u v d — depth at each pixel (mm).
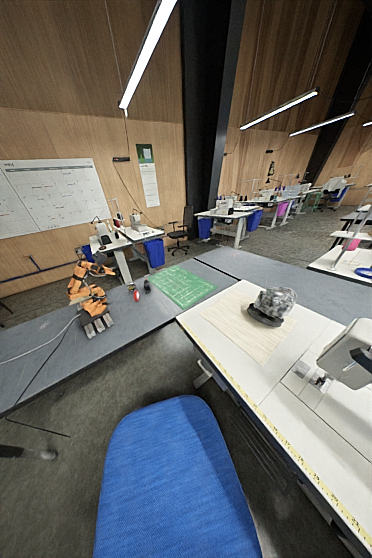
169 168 2926
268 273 895
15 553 592
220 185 3780
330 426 318
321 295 681
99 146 2241
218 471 446
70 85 1842
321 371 407
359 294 658
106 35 1810
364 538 218
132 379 1106
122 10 1787
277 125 3849
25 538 617
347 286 711
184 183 3239
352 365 256
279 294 491
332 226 3535
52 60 1695
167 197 3183
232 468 449
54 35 1631
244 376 419
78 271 599
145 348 1318
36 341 654
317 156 5235
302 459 285
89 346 596
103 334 641
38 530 628
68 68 1777
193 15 2057
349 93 4257
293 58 3224
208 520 384
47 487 723
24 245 2316
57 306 2060
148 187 2882
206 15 2183
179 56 2245
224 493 413
